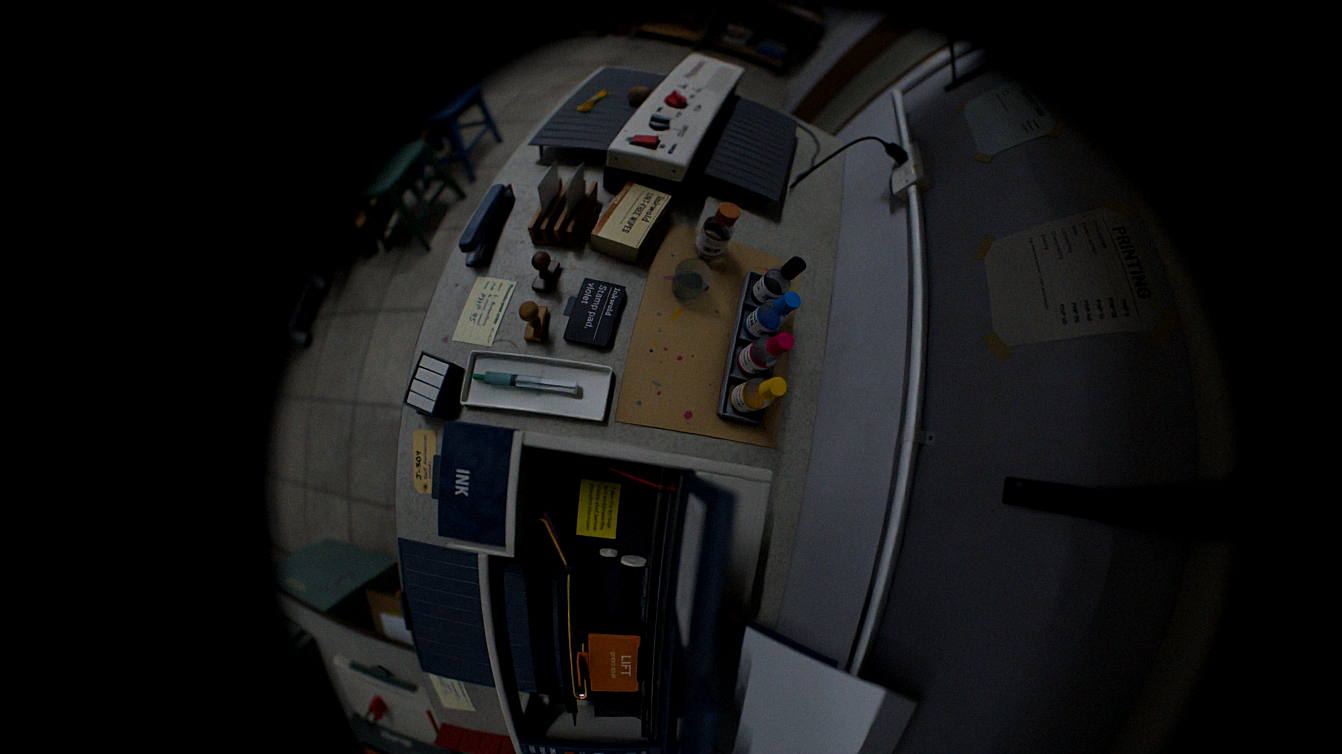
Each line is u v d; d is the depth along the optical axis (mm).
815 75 723
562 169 290
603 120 256
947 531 294
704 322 437
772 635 307
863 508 415
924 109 258
